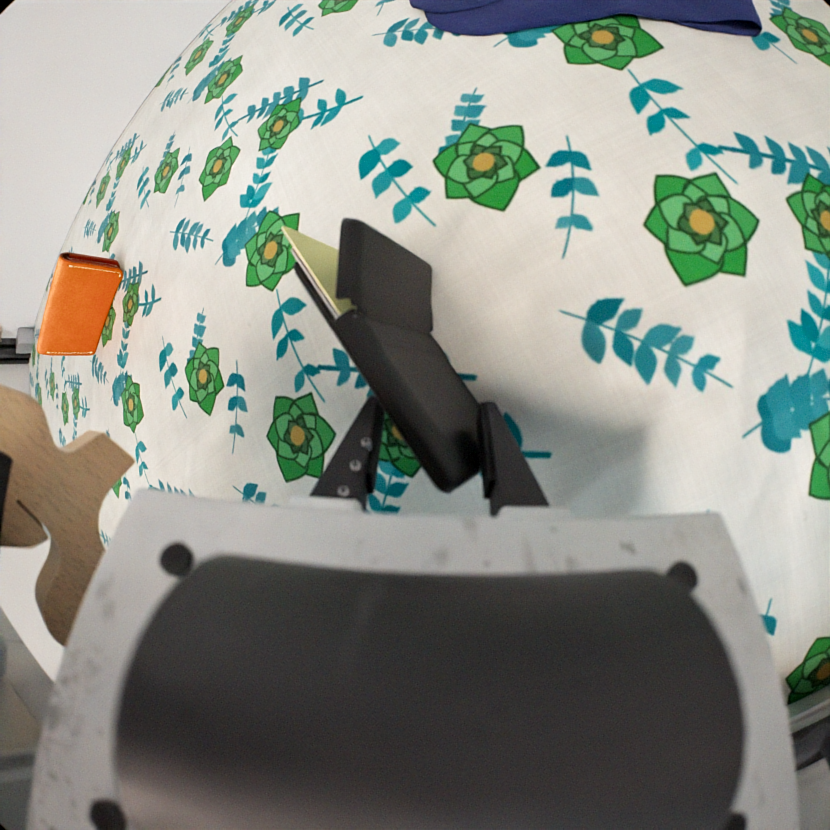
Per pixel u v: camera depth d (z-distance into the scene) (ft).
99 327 1.036
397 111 0.538
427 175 0.528
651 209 0.401
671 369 0.414
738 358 0.374
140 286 0.916
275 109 0.658
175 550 0.178
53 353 0.944
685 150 0.366
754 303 0.357
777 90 0.272
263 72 0.676
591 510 0.469
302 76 0.623
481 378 0.521
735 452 0.383
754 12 0.216
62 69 0.615
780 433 0.353
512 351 0.500
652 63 0.356
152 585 0.166
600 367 0.453
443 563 0.190
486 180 0.491
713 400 0.393
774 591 0.356
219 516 0.203
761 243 0.341
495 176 0.484
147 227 0.900
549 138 0.444
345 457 0.343
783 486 0.353
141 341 0.917
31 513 0.249
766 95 0.285
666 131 0.372
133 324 0.940
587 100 0.411
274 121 0.660
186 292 0.803
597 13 0.360
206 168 0.765
